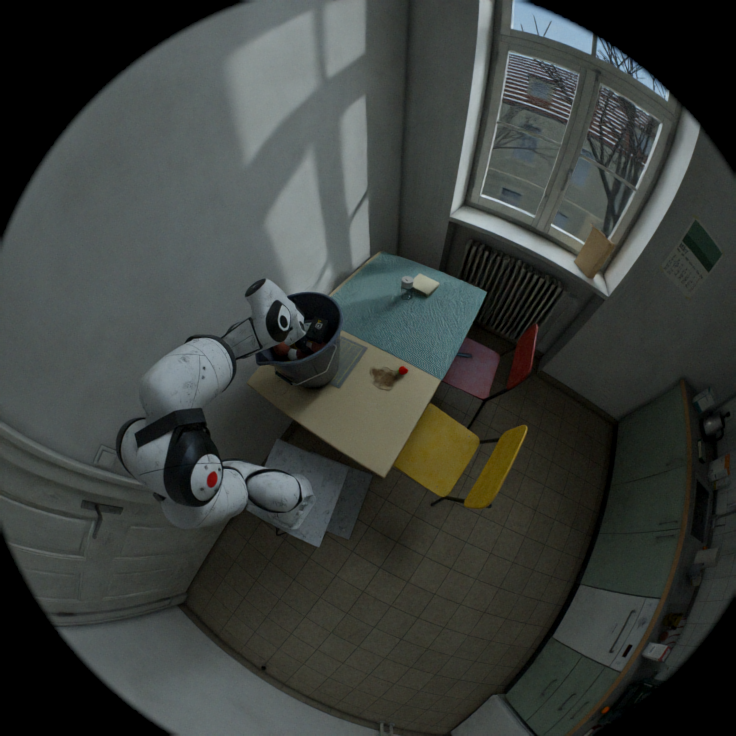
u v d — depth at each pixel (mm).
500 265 1482
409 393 918
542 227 1131
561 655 551
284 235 758
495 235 1149
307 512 801
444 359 990
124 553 475
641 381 1139
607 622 487
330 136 590
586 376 1496
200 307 610
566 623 755
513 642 867
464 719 474
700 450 549
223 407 911
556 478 1433
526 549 1215
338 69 336
